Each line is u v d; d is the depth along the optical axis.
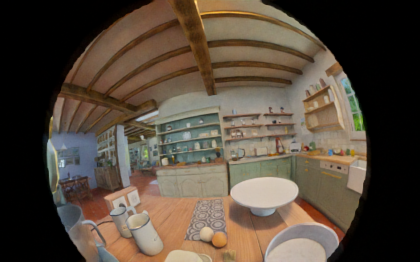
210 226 0.334
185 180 2.285
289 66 1.211
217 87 2.493
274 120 2.175
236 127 2.365
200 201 0.557
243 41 0.850
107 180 2.634
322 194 0.814
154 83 1.691
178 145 2.736
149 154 8.013
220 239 0.220
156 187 3.649
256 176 1.955
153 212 0.446
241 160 2.002
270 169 1.917
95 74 0.671
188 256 0.151
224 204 0.498
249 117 2.444
